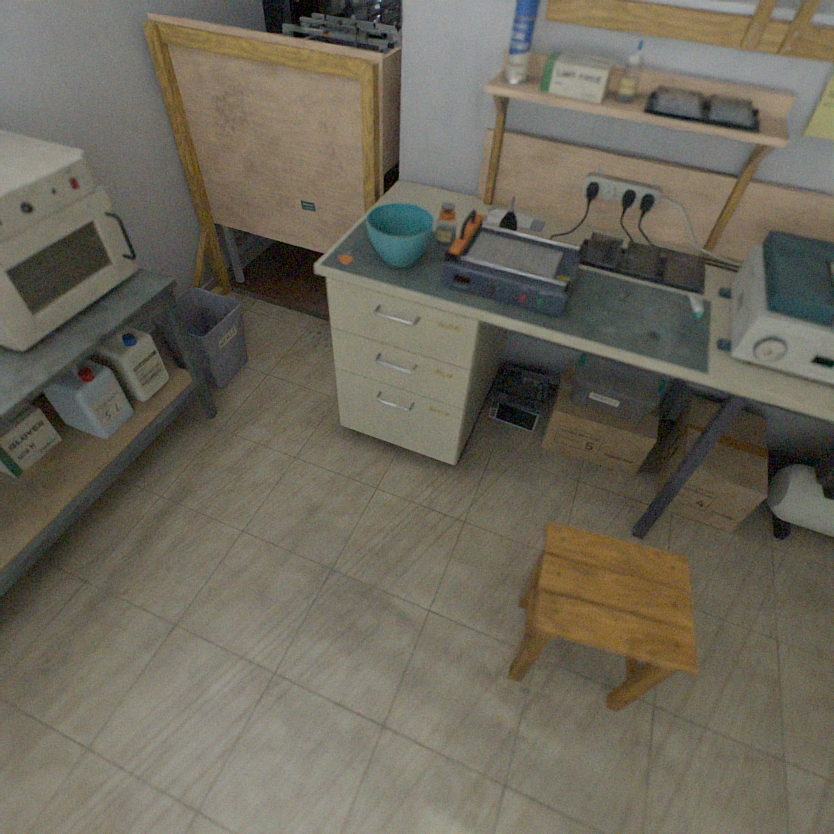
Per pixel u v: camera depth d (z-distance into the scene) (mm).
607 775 1321
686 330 1328
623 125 1492
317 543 1707
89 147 1750
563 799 1284
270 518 1760
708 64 1329
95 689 1396
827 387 1213
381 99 1668
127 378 1716
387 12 2923
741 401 1260
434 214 1669
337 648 1494
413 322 1419
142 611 1537
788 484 1708
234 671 1441
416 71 1603
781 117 1301
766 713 1433
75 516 1541
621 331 1313
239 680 1427
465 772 1311
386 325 1510
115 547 1666
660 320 1351
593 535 1277
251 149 1981
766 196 1430
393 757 1326
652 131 1475
